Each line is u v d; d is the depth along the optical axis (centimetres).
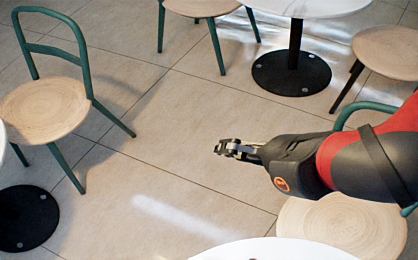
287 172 46.9
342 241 123.9
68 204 191.5
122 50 241.2
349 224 126.6
